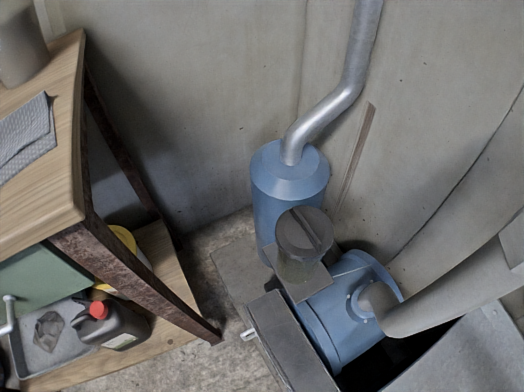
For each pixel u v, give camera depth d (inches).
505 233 6.13
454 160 17.67
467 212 18.08
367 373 30.46
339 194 35.45
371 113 23.98
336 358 21.27
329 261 37.38
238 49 25.42
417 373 16.27
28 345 24.86
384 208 27.91
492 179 15.10
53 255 8.62
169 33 20.72
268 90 31.42
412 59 17.29
